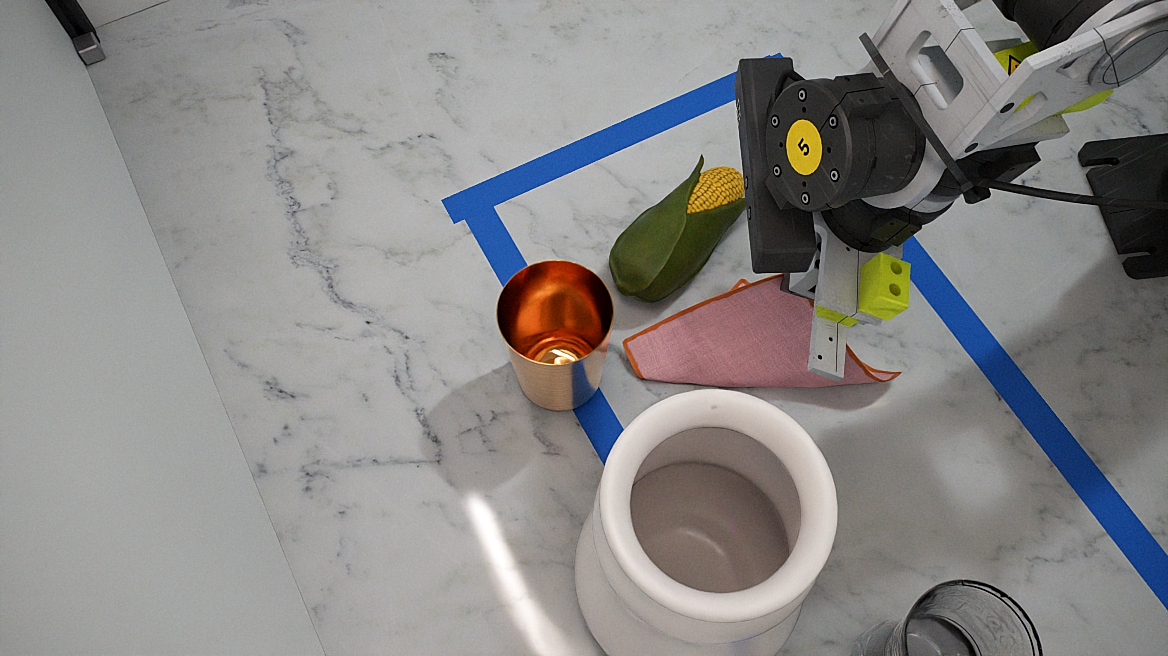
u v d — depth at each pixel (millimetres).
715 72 884
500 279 794
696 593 468
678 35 903
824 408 746
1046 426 739
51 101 658
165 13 916
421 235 812
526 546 702
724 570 678
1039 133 483
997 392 751
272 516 712
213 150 850
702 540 687
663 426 504
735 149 848
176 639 388
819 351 570
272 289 791
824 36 901
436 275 796
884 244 576
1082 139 851
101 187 686
